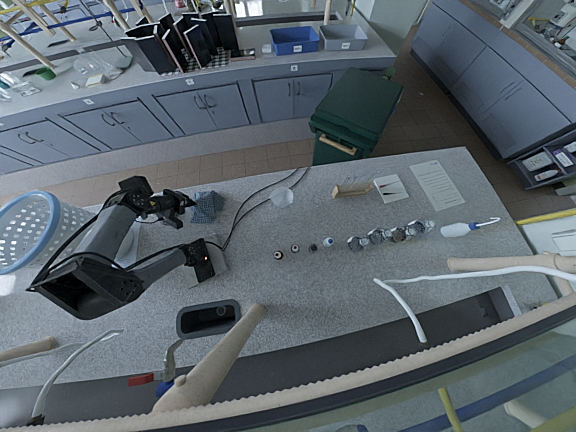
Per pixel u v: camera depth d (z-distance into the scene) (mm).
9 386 459
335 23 1389
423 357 171
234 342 314
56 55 1325
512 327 179
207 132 1605
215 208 714
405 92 2372
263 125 1666
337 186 670
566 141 1536
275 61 1134
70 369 490
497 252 657
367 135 944
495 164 1913
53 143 1281
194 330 568
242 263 636
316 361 601
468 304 671
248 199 733
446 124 2143
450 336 628
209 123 1505
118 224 316
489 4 1603
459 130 2109
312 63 1161
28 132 1133
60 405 518
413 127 2101
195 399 172
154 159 1774
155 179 1770
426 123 2137
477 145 2020
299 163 1856
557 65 1245
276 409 147
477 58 1835
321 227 691
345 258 647
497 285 608
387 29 1550
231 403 159
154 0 2117
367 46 1240
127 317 557
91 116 1169
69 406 519
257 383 573
